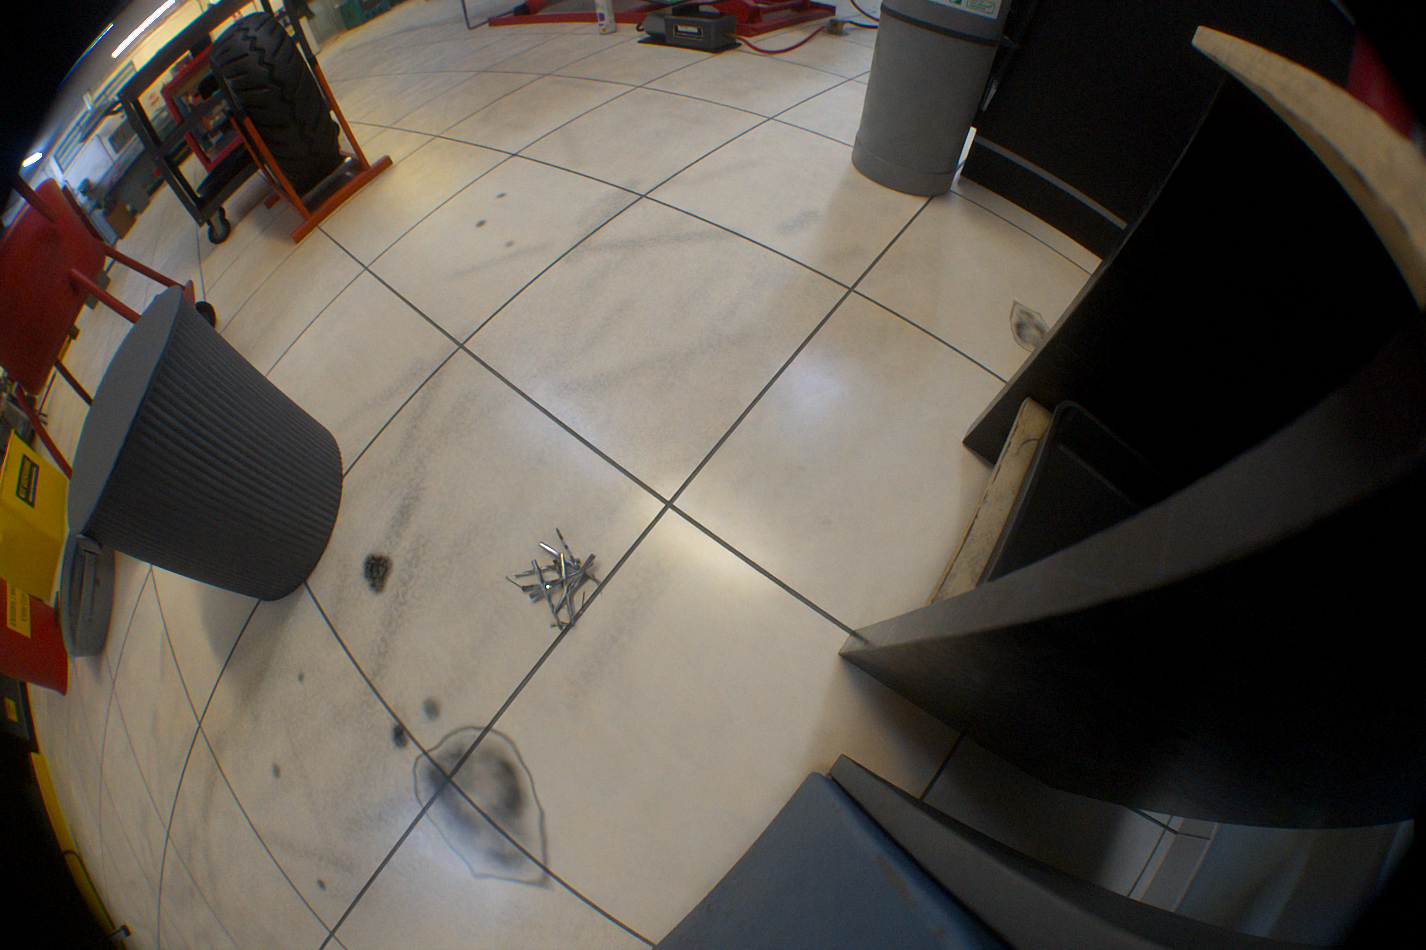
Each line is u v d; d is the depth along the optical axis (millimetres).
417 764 399
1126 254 246
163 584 449
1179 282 225
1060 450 393
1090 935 54
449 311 644
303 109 555
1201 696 98
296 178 707
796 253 676
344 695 422
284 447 414
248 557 372
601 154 809
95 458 172
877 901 123
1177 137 412
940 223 720
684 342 607
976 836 204
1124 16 308
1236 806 121
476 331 626
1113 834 346
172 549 264
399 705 424
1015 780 393
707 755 419
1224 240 174
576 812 391
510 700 437
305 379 607
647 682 447
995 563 306
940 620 237
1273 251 145
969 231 716
